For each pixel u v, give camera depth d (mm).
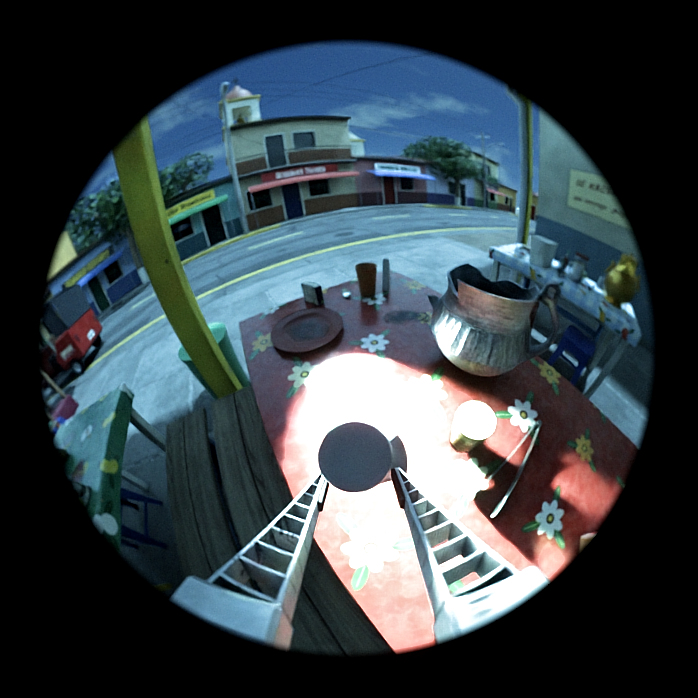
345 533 250
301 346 582
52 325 1272
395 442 176
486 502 244
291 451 373
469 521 228
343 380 497
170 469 581
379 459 83
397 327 626
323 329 649
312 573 350
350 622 220
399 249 3630
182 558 310
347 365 532
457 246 3763
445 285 2403
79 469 235
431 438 362
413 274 2699
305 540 52
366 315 689
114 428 410
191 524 423
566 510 162
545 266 995
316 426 412
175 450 654
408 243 3946
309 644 163
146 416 1300
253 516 487
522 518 195
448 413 396
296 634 184
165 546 530
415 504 69
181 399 1448
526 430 321
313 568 363
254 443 698
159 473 918
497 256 1266
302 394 478
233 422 772
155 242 465
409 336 589
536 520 179
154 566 408
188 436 713
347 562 210
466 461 312
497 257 1270
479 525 216
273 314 766
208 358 813
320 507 78
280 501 533
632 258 398
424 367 498
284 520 64
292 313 717
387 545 227
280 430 410
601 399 855
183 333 698
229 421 776
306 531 55
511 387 409
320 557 392
